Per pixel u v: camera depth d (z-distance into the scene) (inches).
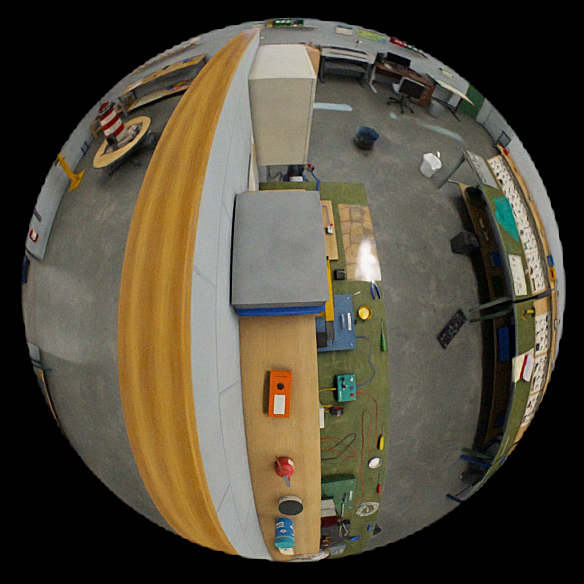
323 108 120.67
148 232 13.01
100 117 60.39
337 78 134.15
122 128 84.40
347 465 47.43
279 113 41.41
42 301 85.78
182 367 11.36
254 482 25.51
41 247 87.07
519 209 65.74
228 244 25.68
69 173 92.22
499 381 76.91
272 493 25.11
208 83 17.37
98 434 72.41
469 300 95.27
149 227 13.09
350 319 52.65
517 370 54.35
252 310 28.18
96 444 70.08
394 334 90.77
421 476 74.96
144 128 93.80
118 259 93.98
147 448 9.99
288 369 29.60
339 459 47.86
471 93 102.31
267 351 30.03
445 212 105.80
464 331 91.76
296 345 30.33
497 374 77.77
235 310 28.71
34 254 78.30
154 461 9.80
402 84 98.71
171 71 91.56
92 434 71.52
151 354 11.40
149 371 11.17
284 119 43.23
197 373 14.20
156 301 12.08
